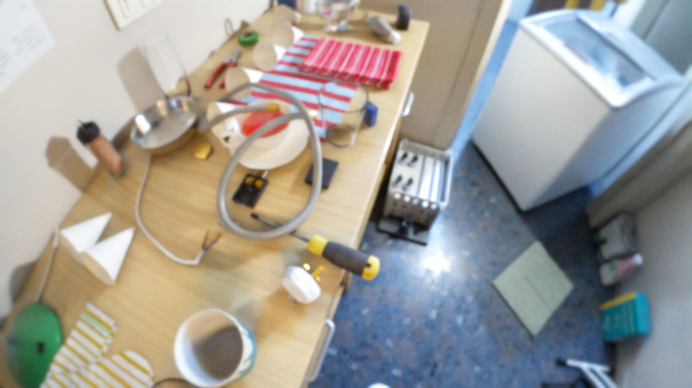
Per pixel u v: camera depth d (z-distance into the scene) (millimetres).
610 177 1478
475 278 1260
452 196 1503
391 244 1351
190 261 395
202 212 446
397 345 1106
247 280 390
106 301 356
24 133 314
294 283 333
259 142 457
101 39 397
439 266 1293
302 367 331
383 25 722
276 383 318
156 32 512
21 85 284
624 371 911
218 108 529
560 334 1097
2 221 302
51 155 376
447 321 1157
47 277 363
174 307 362
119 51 445
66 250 395
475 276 1265
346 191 473
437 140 1378
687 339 642
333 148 523
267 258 408
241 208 452
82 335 320
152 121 545
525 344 1086
